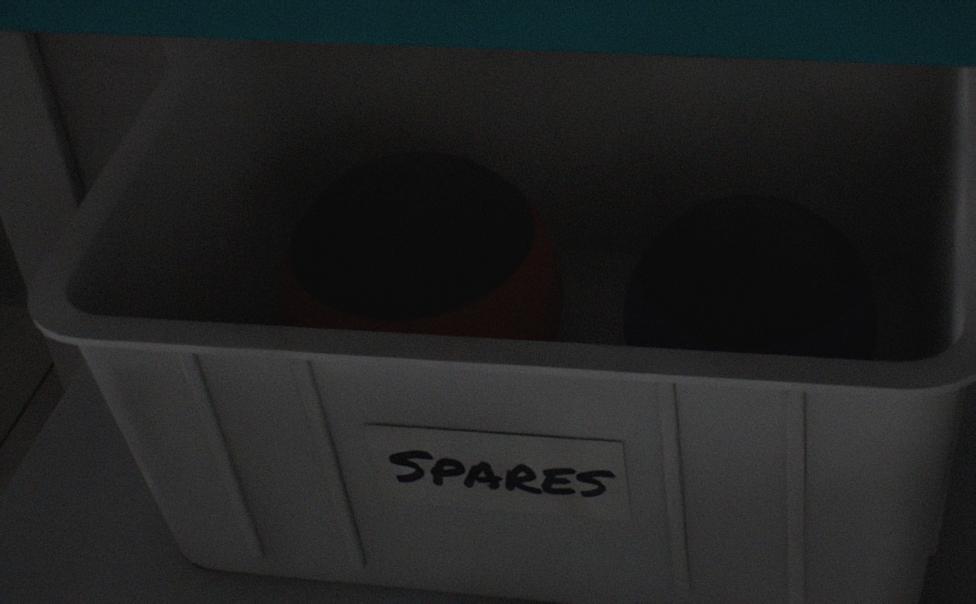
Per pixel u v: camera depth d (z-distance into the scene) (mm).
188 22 479
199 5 475
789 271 778
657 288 799
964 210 710
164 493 794
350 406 722
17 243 1253
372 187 816
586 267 974
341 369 707
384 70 936
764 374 647
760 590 753
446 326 794
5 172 1210
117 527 864
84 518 872
